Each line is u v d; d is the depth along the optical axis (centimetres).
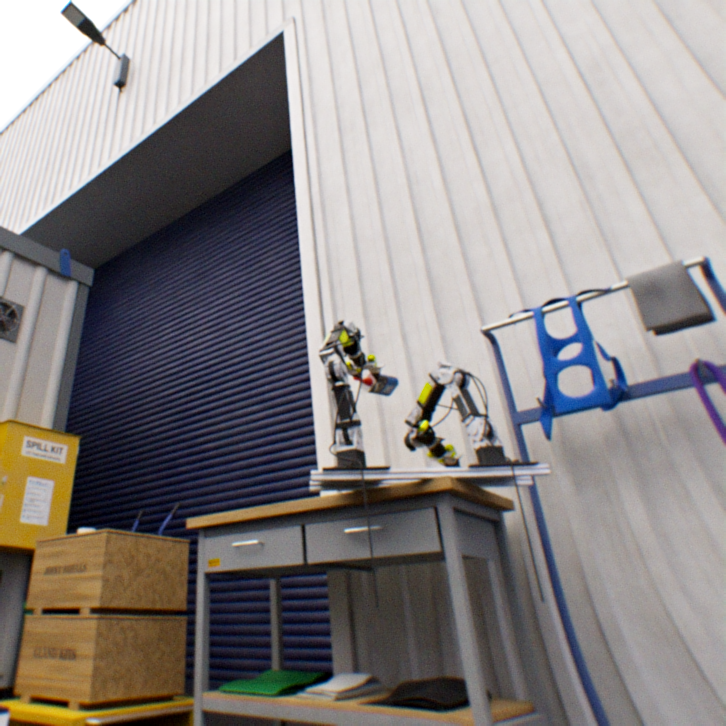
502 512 218.3
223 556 233.9
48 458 411.0
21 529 377.7
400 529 188.8
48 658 259.6
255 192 622.3
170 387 588.1
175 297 649.1
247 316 550.0
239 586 434.4
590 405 195.0
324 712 182.4
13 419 437.3
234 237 615.8
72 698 239.1
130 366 653.8
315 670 368.0
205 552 241.2
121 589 262.8
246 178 644.8
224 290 592.1
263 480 458.7
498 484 197.3
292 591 402.9
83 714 225.6
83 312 524.9
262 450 471.4
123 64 706.2
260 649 401.4
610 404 198.5
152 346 640.5
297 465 442.3
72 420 692.8
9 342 461.2
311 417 450.9
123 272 755.6
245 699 203.0
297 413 461.7
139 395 619.5
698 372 188.7
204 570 237.7
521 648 193.5
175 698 273.2
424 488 185.8
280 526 222.7
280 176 604.9
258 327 534.3
